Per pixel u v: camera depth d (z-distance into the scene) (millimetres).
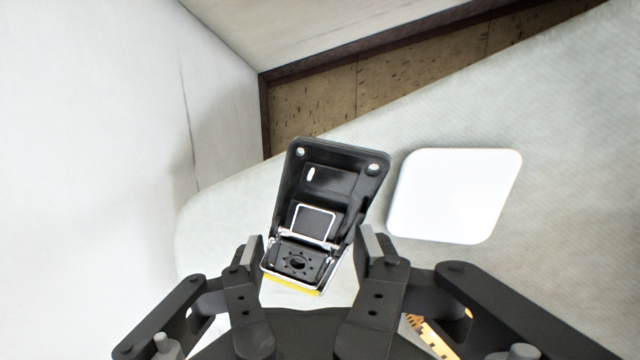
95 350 394
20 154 300
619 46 174
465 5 703
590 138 190
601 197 197
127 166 437
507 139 208
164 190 520
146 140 473
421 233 236
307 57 873
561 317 227
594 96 184
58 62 334
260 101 972
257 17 628
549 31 188
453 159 212
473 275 96
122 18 419
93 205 383
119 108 419
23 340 308
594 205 200
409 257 260
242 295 108
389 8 672
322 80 955
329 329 92
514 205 218
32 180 311
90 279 383
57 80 333
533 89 194
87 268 378
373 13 684
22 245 304
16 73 294
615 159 189
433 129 223
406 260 111
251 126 912
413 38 827
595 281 212
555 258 218
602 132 187
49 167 328
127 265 443
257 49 778
